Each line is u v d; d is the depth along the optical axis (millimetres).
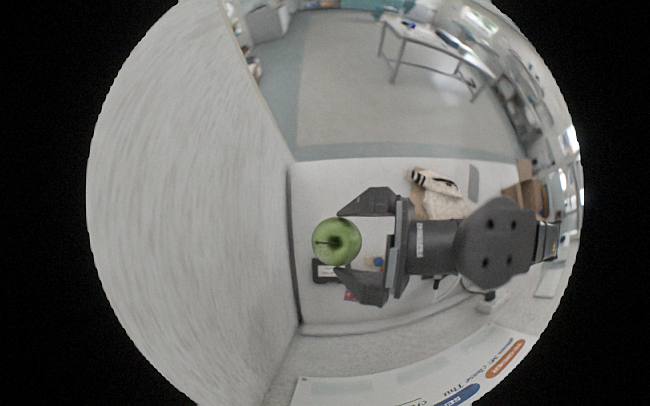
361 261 484
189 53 67
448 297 444
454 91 1737
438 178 486
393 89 1681
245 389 66
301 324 463
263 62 1854
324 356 274
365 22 2222
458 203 457
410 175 510
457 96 1716
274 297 323
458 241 99
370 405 73
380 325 395
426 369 137
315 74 1735
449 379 69
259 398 68
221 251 178
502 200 68
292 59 1832
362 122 1577
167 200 94
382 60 1815
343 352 290
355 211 209
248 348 150
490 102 1774
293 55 1858
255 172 314
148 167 66
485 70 924
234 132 225
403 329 360
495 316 182
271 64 1827
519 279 248
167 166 93
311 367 222
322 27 2118
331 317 447
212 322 110
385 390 111
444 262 137
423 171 509
